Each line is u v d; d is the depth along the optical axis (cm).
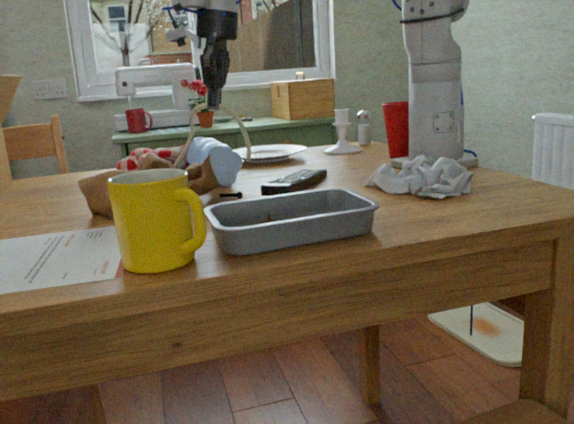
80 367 53.9
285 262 52.8
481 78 225.8
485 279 66.2
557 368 72.7
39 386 53.2
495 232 58.6
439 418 139.6
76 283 51.0
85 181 73.5
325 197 68.9
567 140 173.1
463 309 194.0
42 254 60.8
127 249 51.7
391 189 78.8
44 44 228.3
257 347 59.3
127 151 219.3
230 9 88.8
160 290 49.1
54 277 53.1
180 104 230.5
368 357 143.6
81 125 241.3
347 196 67.0
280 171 103.2
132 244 51.2
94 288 49.6
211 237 63.0
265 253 55.9
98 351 54.1
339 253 54.3
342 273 54.3
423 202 72.2
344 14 263.4
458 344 175.8
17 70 227.7
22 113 232.8
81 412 152.6
